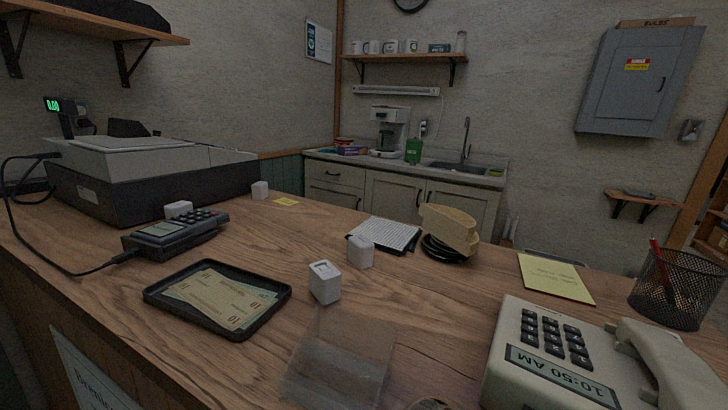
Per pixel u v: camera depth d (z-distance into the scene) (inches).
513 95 66.63
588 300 18.07
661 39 50.88
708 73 51.80
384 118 69.13
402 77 77.38
